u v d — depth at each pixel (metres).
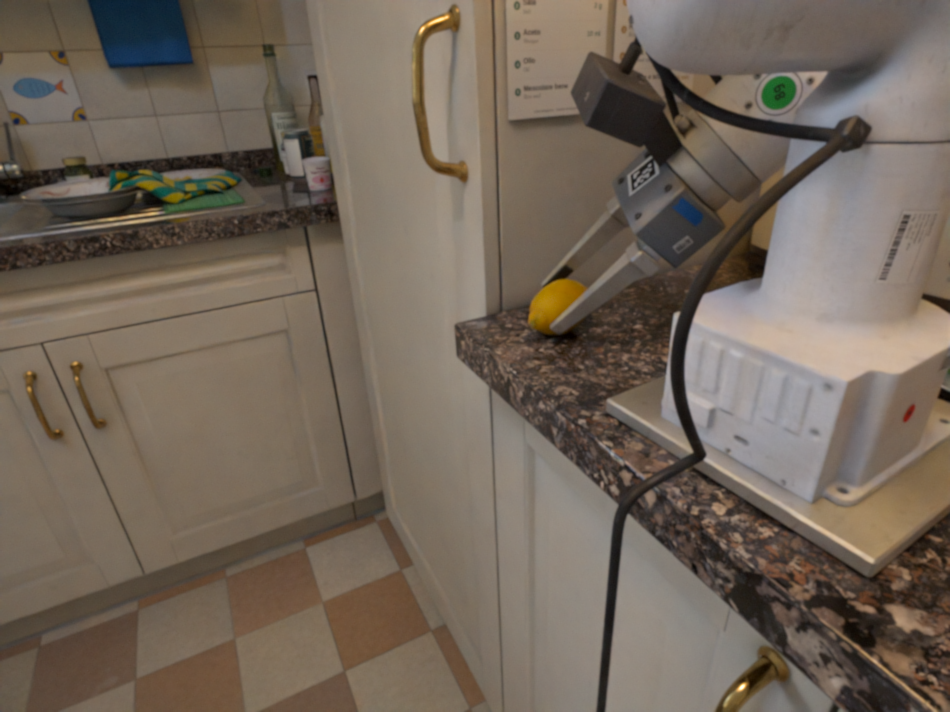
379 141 0.756
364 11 0.686
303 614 1.332
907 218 0.274
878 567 0.269
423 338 0.797
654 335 0.520
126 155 1.447
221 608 1.357
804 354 0.290
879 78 0.259
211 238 1.051
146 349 1.113
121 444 1.162
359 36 0.724
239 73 1.489
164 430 1.192
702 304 0.354
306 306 1.226
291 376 1.282
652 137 0.407
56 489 1.146
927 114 0.253
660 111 0.376
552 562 0.594
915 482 0.311
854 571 0.276
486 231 0.548
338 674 1.197
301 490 1.415
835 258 0.293
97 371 1.088
